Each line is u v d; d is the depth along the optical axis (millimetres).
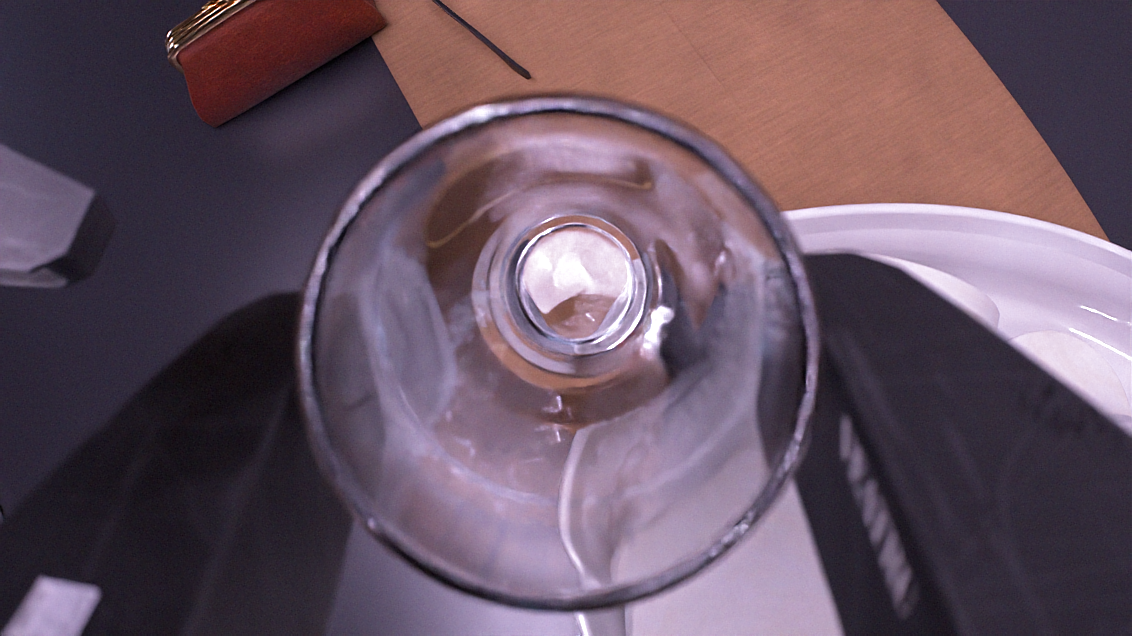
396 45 422
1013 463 61
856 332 80
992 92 379
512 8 418
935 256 316
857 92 387
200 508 64
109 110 445
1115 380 295
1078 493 56
